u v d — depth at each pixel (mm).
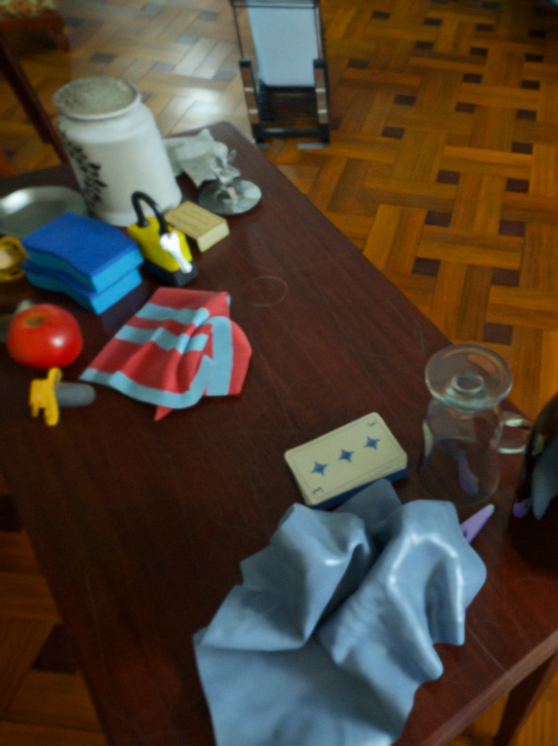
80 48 2659
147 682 507
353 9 3050
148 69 2595
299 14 2262
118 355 707
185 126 2361
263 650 495
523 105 2586
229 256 819
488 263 1978
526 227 2098
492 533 597
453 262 1972
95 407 664
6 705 1170
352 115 2475
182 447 639
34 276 753
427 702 506
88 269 713
